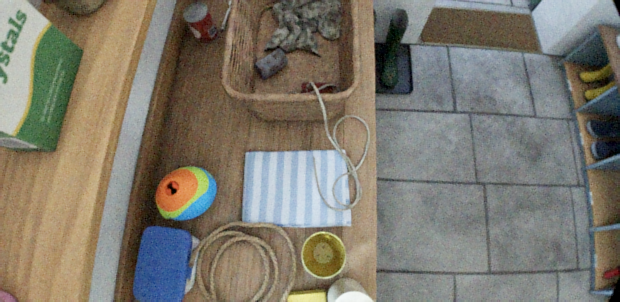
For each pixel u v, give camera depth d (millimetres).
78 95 364
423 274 1507
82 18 405
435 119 1748
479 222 1561
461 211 1586
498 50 1864
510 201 1581
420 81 1826
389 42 1665
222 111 852
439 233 1560
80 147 342
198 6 841
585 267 1437
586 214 1521
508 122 1716
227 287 712
